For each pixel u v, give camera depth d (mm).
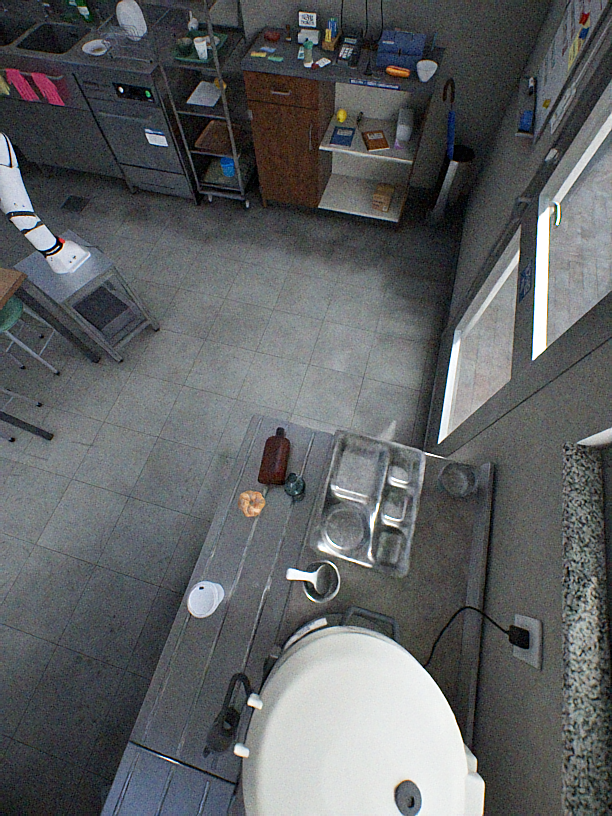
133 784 871
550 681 629
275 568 1063
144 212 2943
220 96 2369
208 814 847
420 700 617
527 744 645
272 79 2090
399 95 2340
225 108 2217
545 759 595
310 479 1170
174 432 2149
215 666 966
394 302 2527
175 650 980
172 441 2126
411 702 615
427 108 2023
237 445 2110
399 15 2022
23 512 1969
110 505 1978
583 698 558
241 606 1024
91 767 1529
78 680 1655
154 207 2966
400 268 2655
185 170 2664
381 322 2458
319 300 2543
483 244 1926
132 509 1967
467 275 2116
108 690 1638
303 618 963
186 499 1985
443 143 2537
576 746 534
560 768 561
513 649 743
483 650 873
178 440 2128
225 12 2222
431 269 2647
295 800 562
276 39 2138
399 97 2350
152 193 3038
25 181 3126
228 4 2184
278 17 2174
